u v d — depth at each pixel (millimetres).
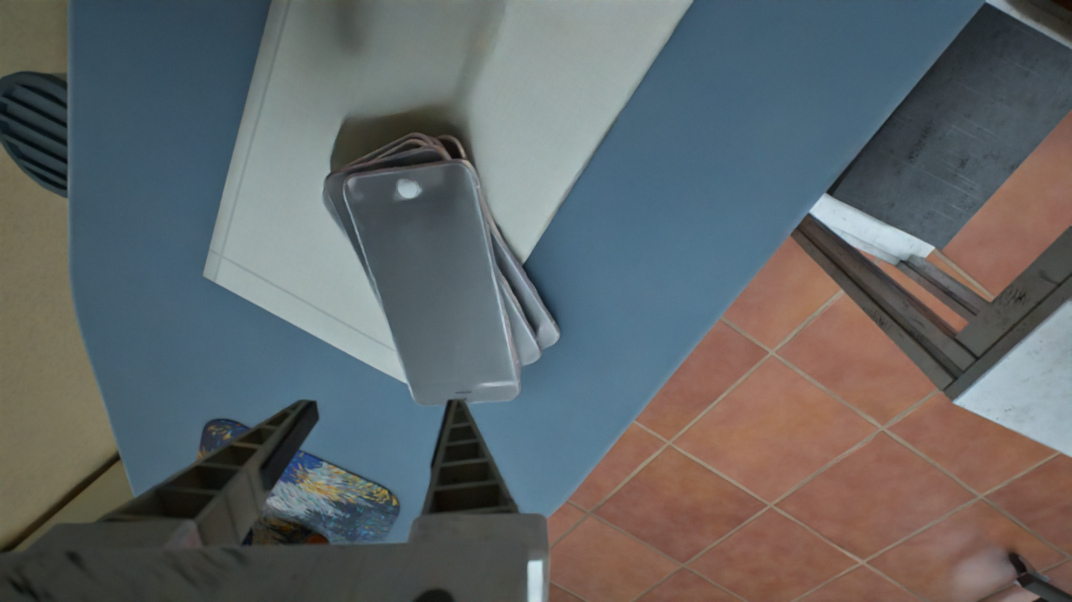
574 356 316
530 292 279
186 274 321
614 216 269
